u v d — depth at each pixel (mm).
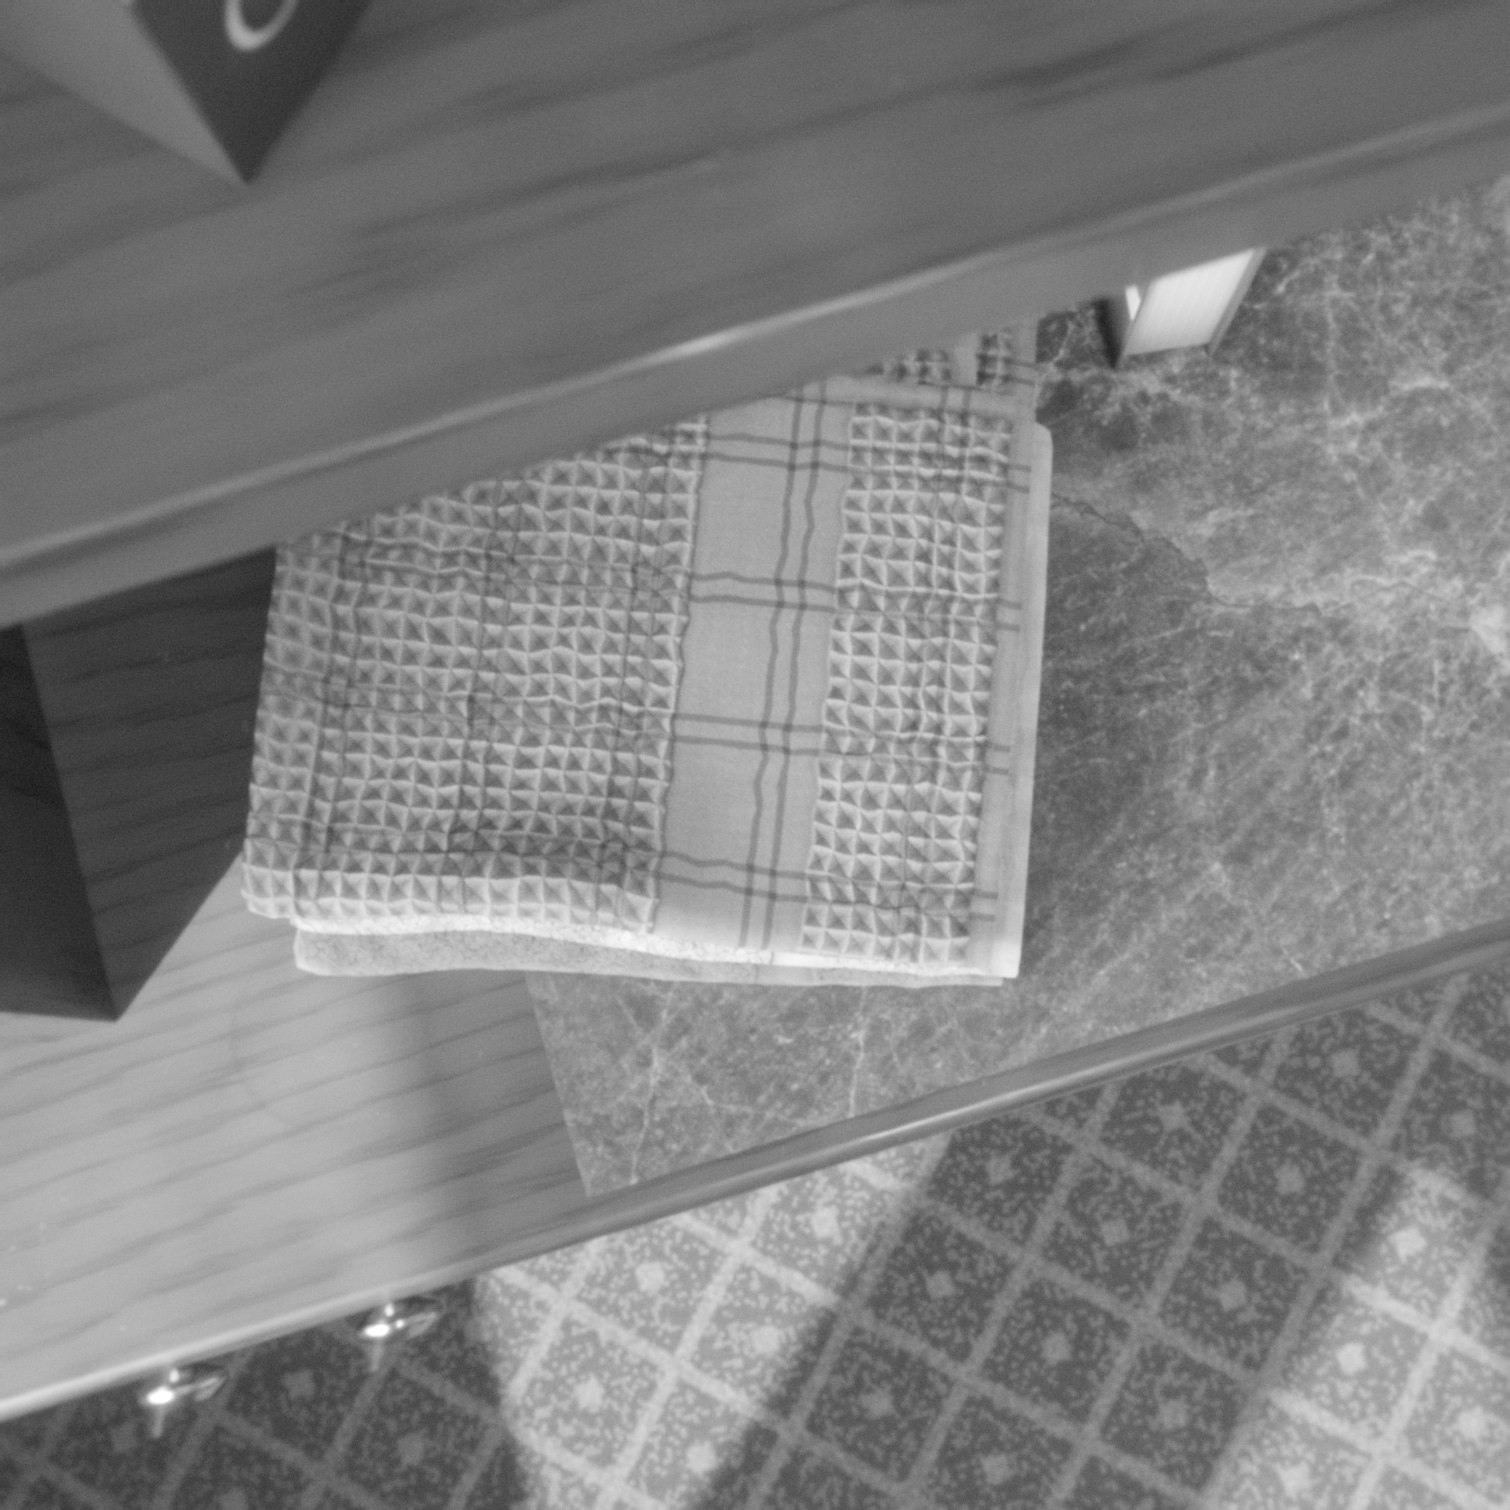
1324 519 586
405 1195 563
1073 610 584
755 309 225
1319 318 597
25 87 233
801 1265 1236
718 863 530
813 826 534
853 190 227
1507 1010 1248
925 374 559
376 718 542
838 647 542
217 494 224
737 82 230
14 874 530
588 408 230
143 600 596
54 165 231
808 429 553
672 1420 1223
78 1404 1237
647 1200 561
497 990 573
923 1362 1224
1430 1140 1236
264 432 225
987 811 533
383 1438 1227
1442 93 227
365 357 226
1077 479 591
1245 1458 1207
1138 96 228
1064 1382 1219
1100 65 229
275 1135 568
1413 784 572
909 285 225
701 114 229
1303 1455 1207
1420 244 600
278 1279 561
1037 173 227
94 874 583
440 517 552
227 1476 1226
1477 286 597
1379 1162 1235
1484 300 596
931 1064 563
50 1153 569
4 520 224
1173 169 226
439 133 230
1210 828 572
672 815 533
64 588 237
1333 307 598
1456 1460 1203
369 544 550
